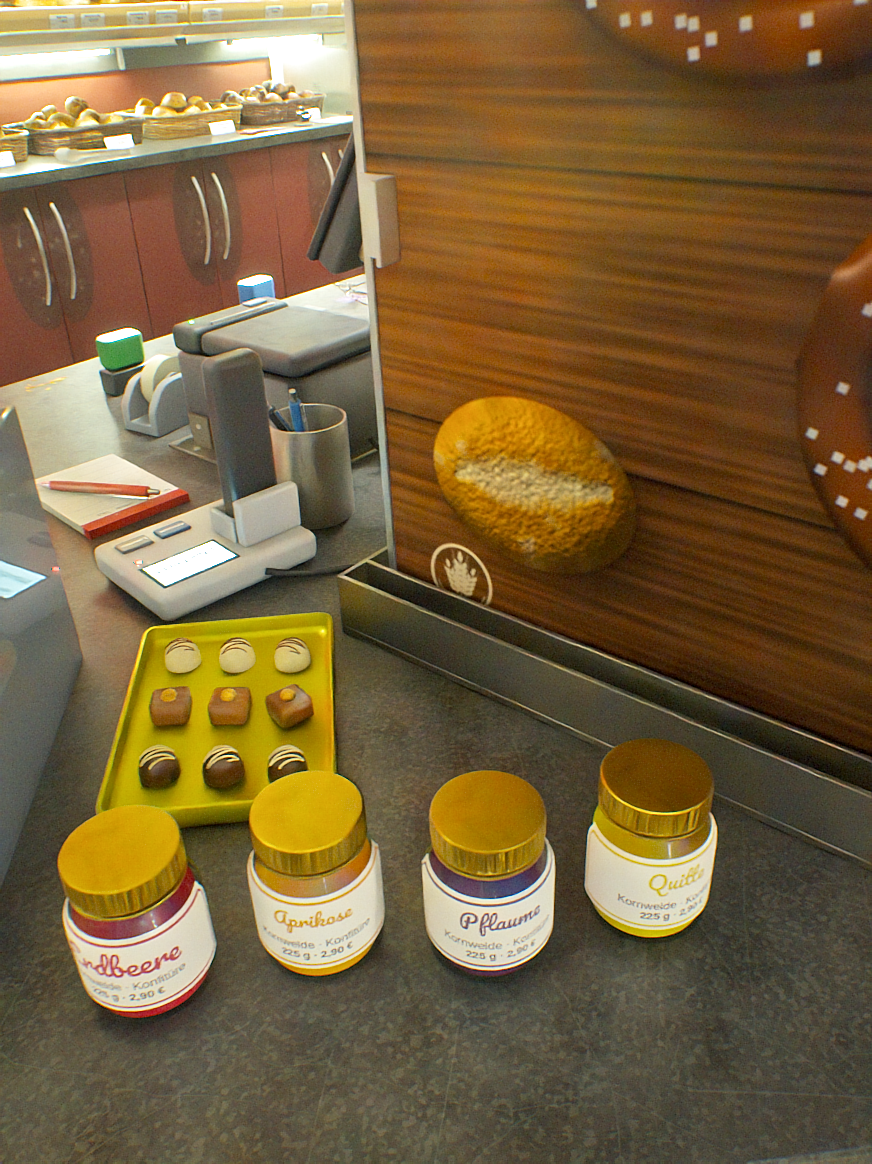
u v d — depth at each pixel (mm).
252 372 767
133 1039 458
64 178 3116
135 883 426
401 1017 463
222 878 541
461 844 439
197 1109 428
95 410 1180
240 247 3755
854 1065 435
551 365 571
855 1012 457
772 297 471
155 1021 466
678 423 534
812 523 510
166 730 648
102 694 690
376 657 717
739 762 555
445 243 582
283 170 3805
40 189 3081
